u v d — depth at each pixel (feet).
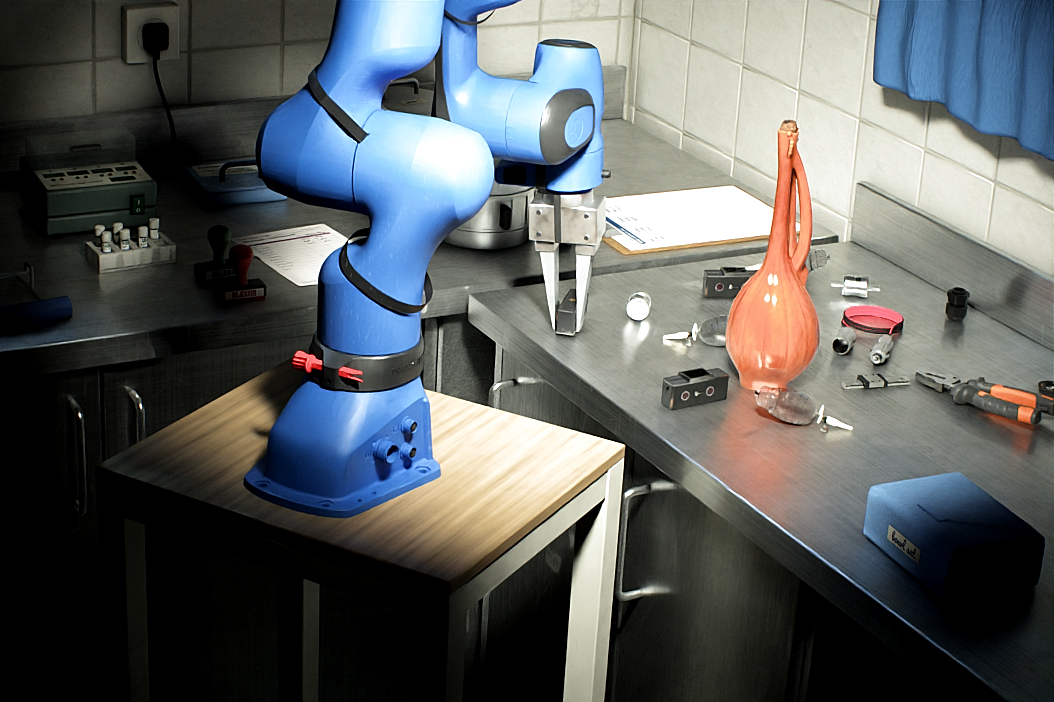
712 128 11.061
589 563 7.858
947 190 9.415
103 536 7.437
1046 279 8.800
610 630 8.553
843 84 9.993
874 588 6.809
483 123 8.050
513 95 8.017
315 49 10.745
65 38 10.074
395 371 7.240
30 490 8.608
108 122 10.268
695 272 9.475
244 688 9.491
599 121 8.334
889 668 7.602
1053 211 8.810
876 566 6.952
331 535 6.973
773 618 7.460
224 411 7.837
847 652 7.461
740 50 10.725
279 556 7.057
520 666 9.343
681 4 11.153
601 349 8.574
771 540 7.243
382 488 7.250
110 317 8.608
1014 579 6.779
